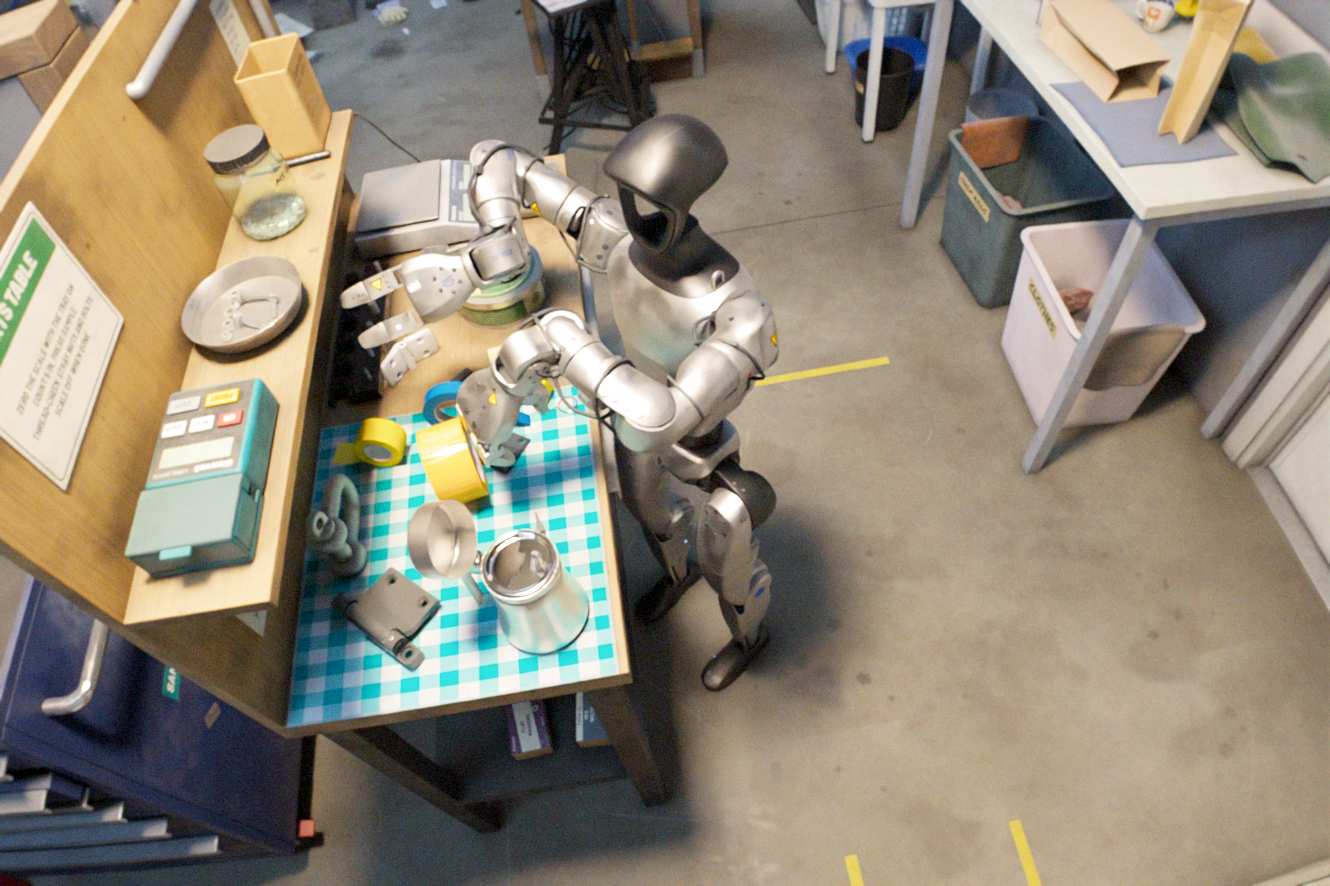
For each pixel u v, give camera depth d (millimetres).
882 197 2786
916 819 1637
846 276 2575
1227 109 1458
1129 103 1523
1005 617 1872
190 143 946
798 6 3646
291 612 1028
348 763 1815
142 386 784
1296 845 1504
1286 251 1736
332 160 1083
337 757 1825
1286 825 1530
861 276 2569
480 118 3324
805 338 2438
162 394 818
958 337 2384
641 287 1032
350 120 1148
